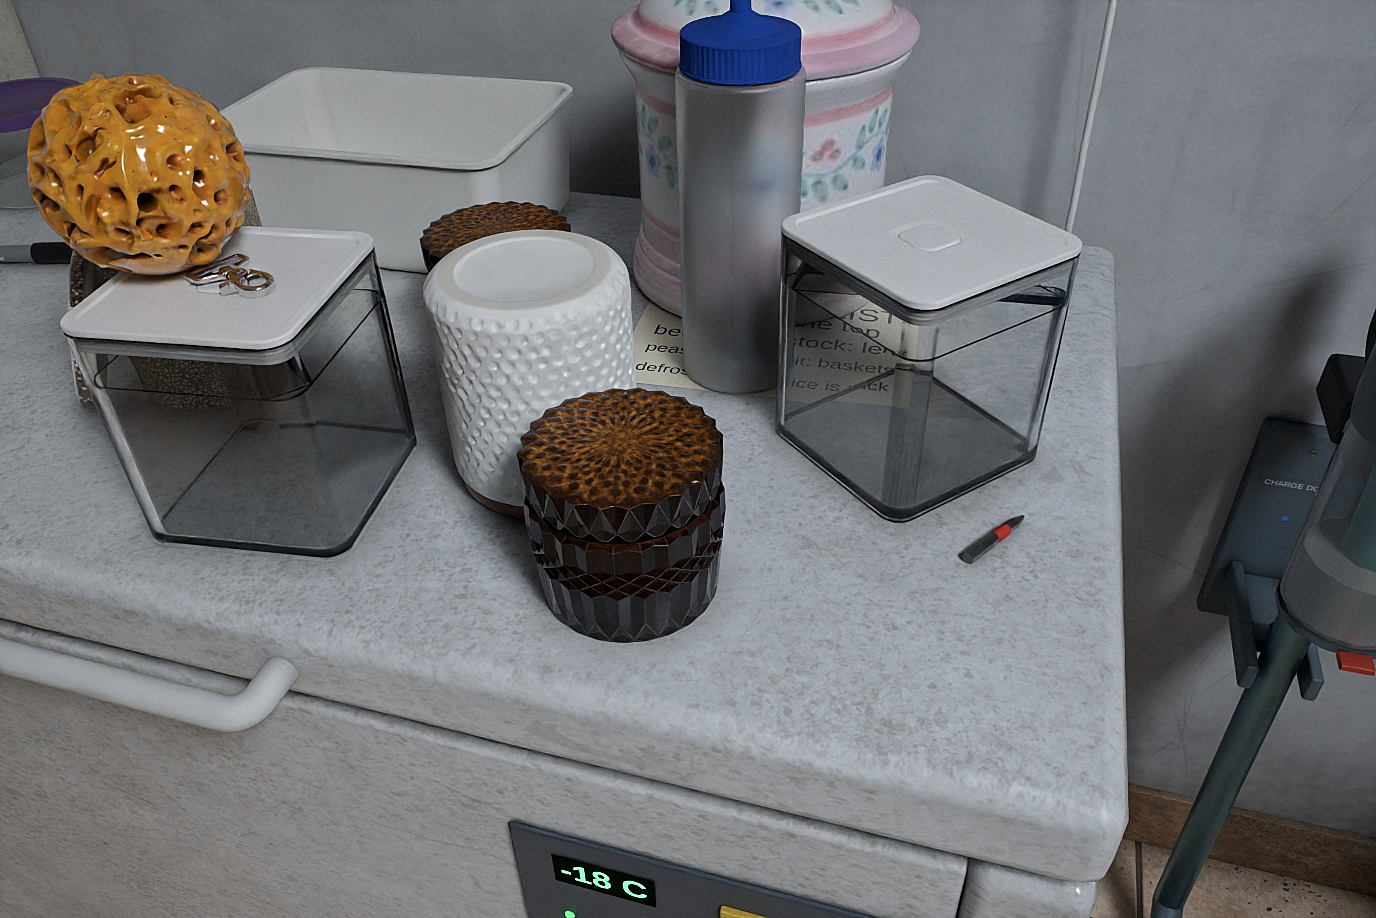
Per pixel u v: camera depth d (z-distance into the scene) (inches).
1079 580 21.66
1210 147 34.22
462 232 27.24
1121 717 19.07
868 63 25.76
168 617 22.03
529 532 20.42
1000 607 21.10
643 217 31.04
